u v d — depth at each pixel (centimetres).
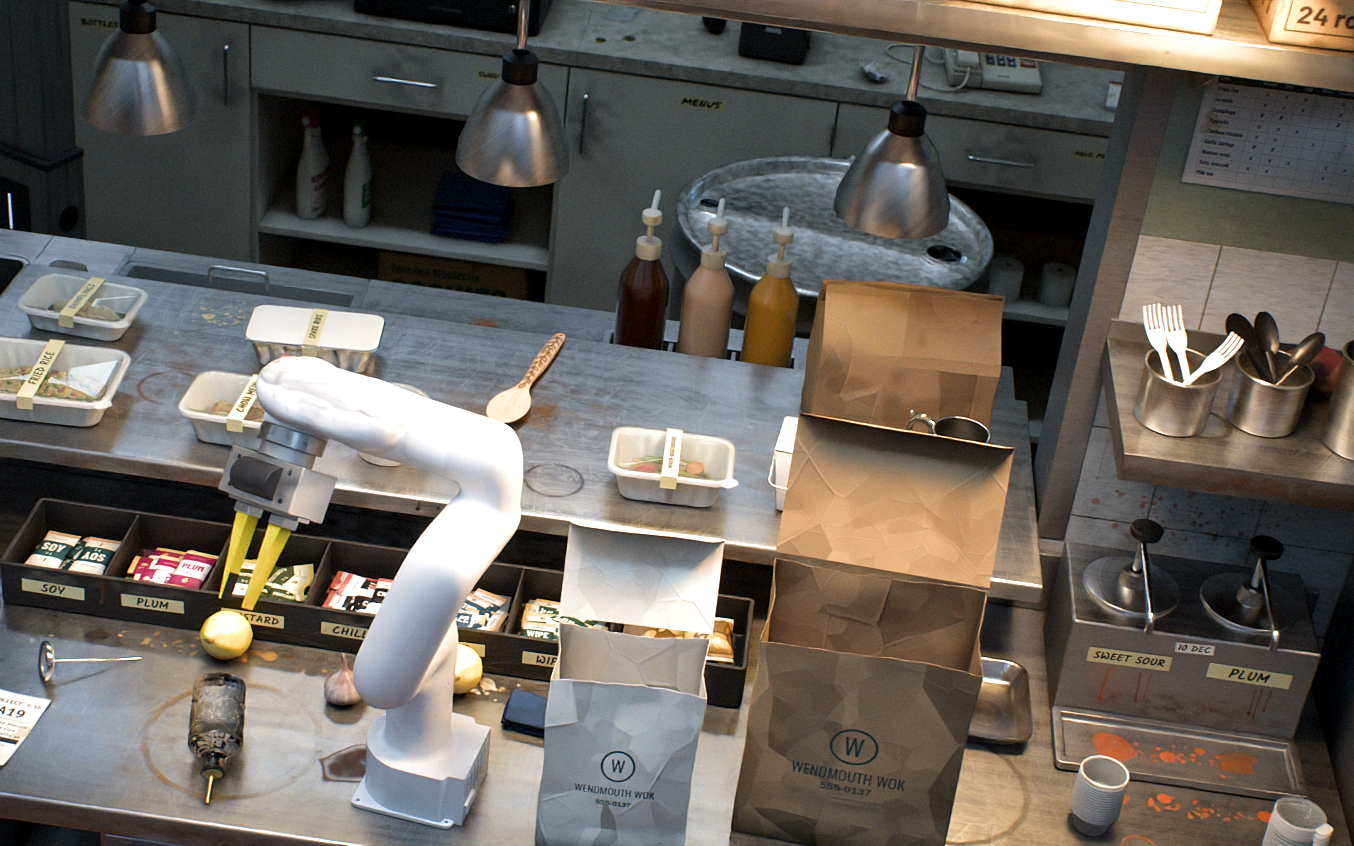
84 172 490.8
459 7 463.9
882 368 303.4
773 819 261.7
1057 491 301.2
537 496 296.1
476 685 283.3
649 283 339.5
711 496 295.8
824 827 261.0
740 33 465.7
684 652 254.8
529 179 285.3
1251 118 268.9
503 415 311.5
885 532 261.3
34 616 286.8
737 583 308.9
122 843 259.7
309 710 275.8
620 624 296.7
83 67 477.0
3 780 259.3
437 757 259.0
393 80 466.5
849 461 261.3
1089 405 293.4
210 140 483.1
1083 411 294.0
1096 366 290.2
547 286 495.6
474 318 367.6
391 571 298.1
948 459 260.1
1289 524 300.2
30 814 258.4
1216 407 274.3
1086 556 295.3
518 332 334.8
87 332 319.7
